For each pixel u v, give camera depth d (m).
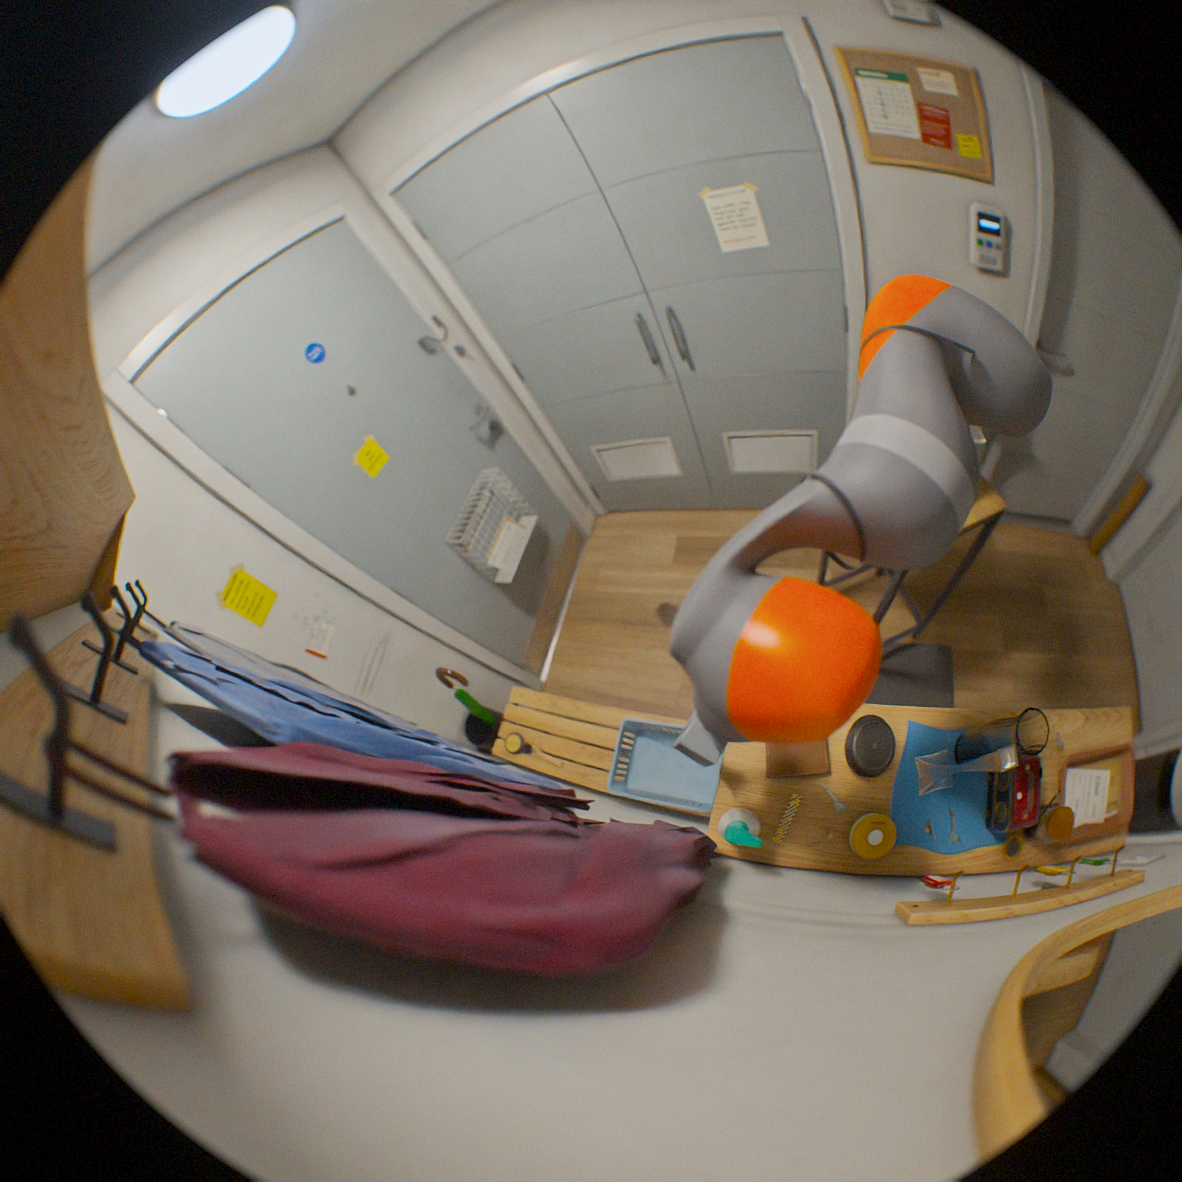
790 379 1.186
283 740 0.268
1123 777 0.199
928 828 0.409
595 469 1.986
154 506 0.452
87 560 0.198
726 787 0.608
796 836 0.518
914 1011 0.081
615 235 0.856
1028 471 1.012
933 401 0.202
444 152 0.571
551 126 0.510
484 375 1.415
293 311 0.657
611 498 2.186
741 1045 0.089
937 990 0.092
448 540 1.365
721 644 0.262
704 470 1.782
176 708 0.236
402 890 0.109
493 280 1.069
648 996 0.137
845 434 0.268
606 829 0.313
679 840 0.360
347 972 0.087
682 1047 0.091
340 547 0.972
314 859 0.094
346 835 0.122
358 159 0.524
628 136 0.528
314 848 0.101
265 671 0.502
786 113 0.344
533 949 0.108
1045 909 0.122
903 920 0.224
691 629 0.279
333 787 0.239
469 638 1.500
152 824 0.081
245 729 0.334
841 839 0.483
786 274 0.828
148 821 0.070
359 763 0.277
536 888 0.158
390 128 0.438
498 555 1.484
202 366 0.478
